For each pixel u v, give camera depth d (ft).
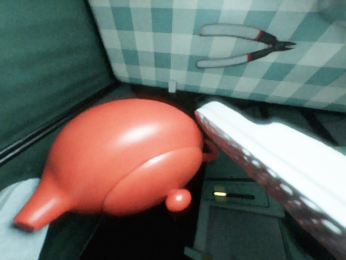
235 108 2.985
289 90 0.740
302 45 0.571
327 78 0.646
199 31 0.625
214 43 0.648
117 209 0.171
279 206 1.163
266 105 2.476
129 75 0.941
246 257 1.183
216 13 0.558
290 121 1.919
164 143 0.172
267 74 0.701
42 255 1.454
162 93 3.790
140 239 48.850
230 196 1.471
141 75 0.914
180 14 0.591
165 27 0.647
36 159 1.448
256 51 0.619
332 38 0.530
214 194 1.604
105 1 0.623
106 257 24.948
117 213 0.181
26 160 1.375
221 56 0.688
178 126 0.186
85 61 1.453
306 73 0.652
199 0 0.539
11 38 0.810
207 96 2.914
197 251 1.217
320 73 0.637
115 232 38.598
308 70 0.640
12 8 0.737
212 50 0.676
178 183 0.209
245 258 1.182
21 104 1.101
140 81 0.959
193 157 0.203
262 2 0.500
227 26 0.546
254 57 0.622
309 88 0.704
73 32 1.140
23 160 1.357
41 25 0.898
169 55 0.753
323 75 0.640
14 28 0.790
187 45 0.687
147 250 36.914
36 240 0.167
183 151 0.186
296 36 0.553
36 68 1.051
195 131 0.218
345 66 0.591
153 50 0.753
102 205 0.167
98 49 1.547
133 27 0.683
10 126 1.142
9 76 0.922
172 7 0.579
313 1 0.468
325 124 1.598
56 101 1.440
